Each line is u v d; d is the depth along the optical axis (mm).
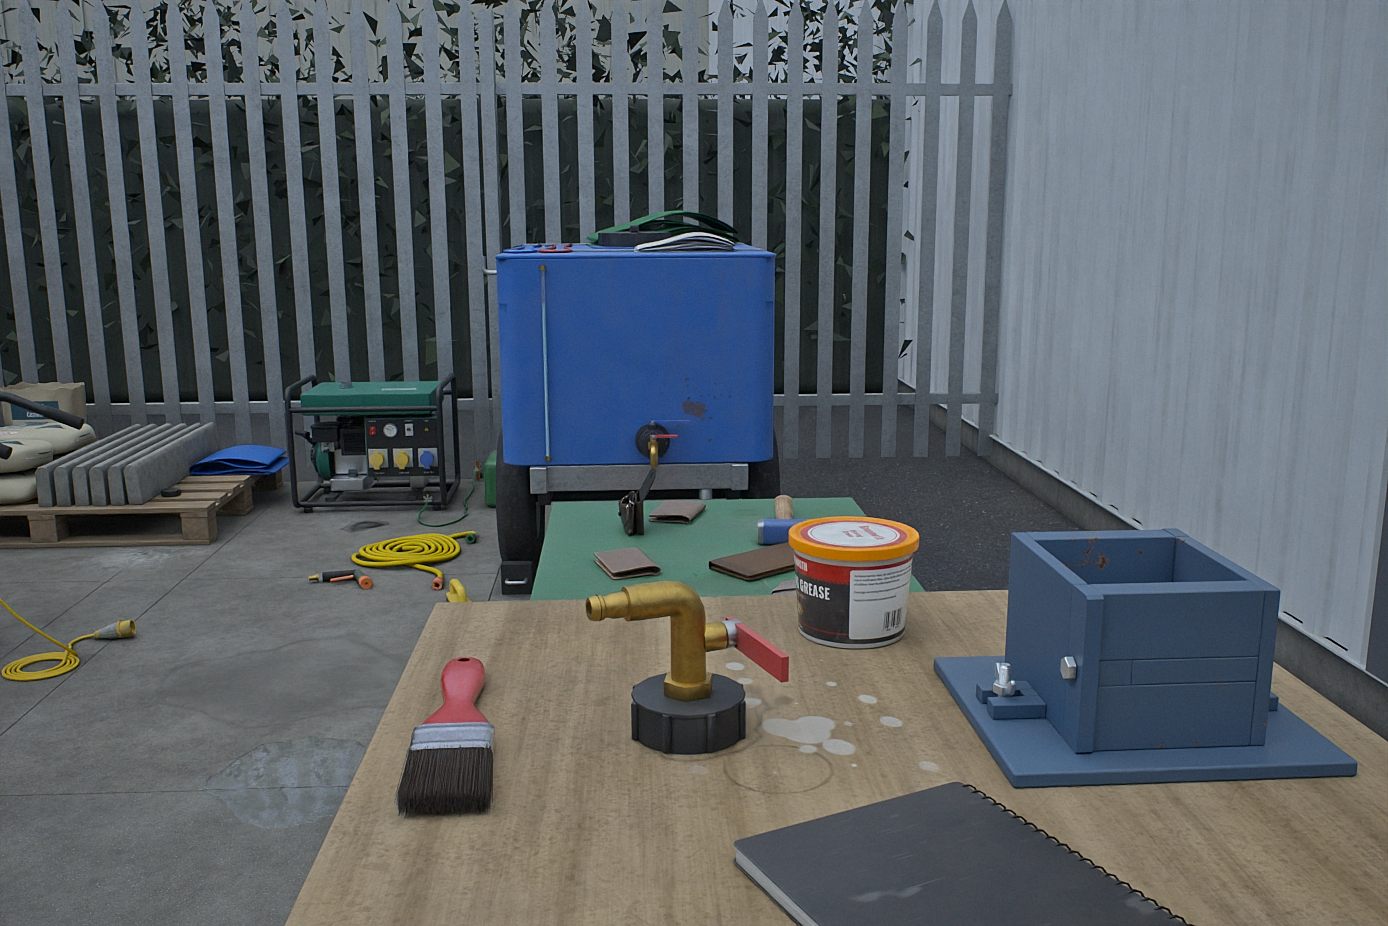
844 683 870
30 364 5448
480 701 841
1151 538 838
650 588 756
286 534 4634
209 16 5189
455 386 5280
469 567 4201
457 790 688
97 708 3020
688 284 3541
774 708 828
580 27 5287
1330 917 580
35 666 3299
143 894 2197
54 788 2601
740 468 3644
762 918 583
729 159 5440
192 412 5541
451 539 4455
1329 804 690
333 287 5456
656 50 5325
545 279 3514
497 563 4247
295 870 2278
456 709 792
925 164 5495
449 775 701
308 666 3297
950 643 949
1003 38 5400
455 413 5301
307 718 2960
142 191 7407
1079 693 725
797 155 5454
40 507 4466
